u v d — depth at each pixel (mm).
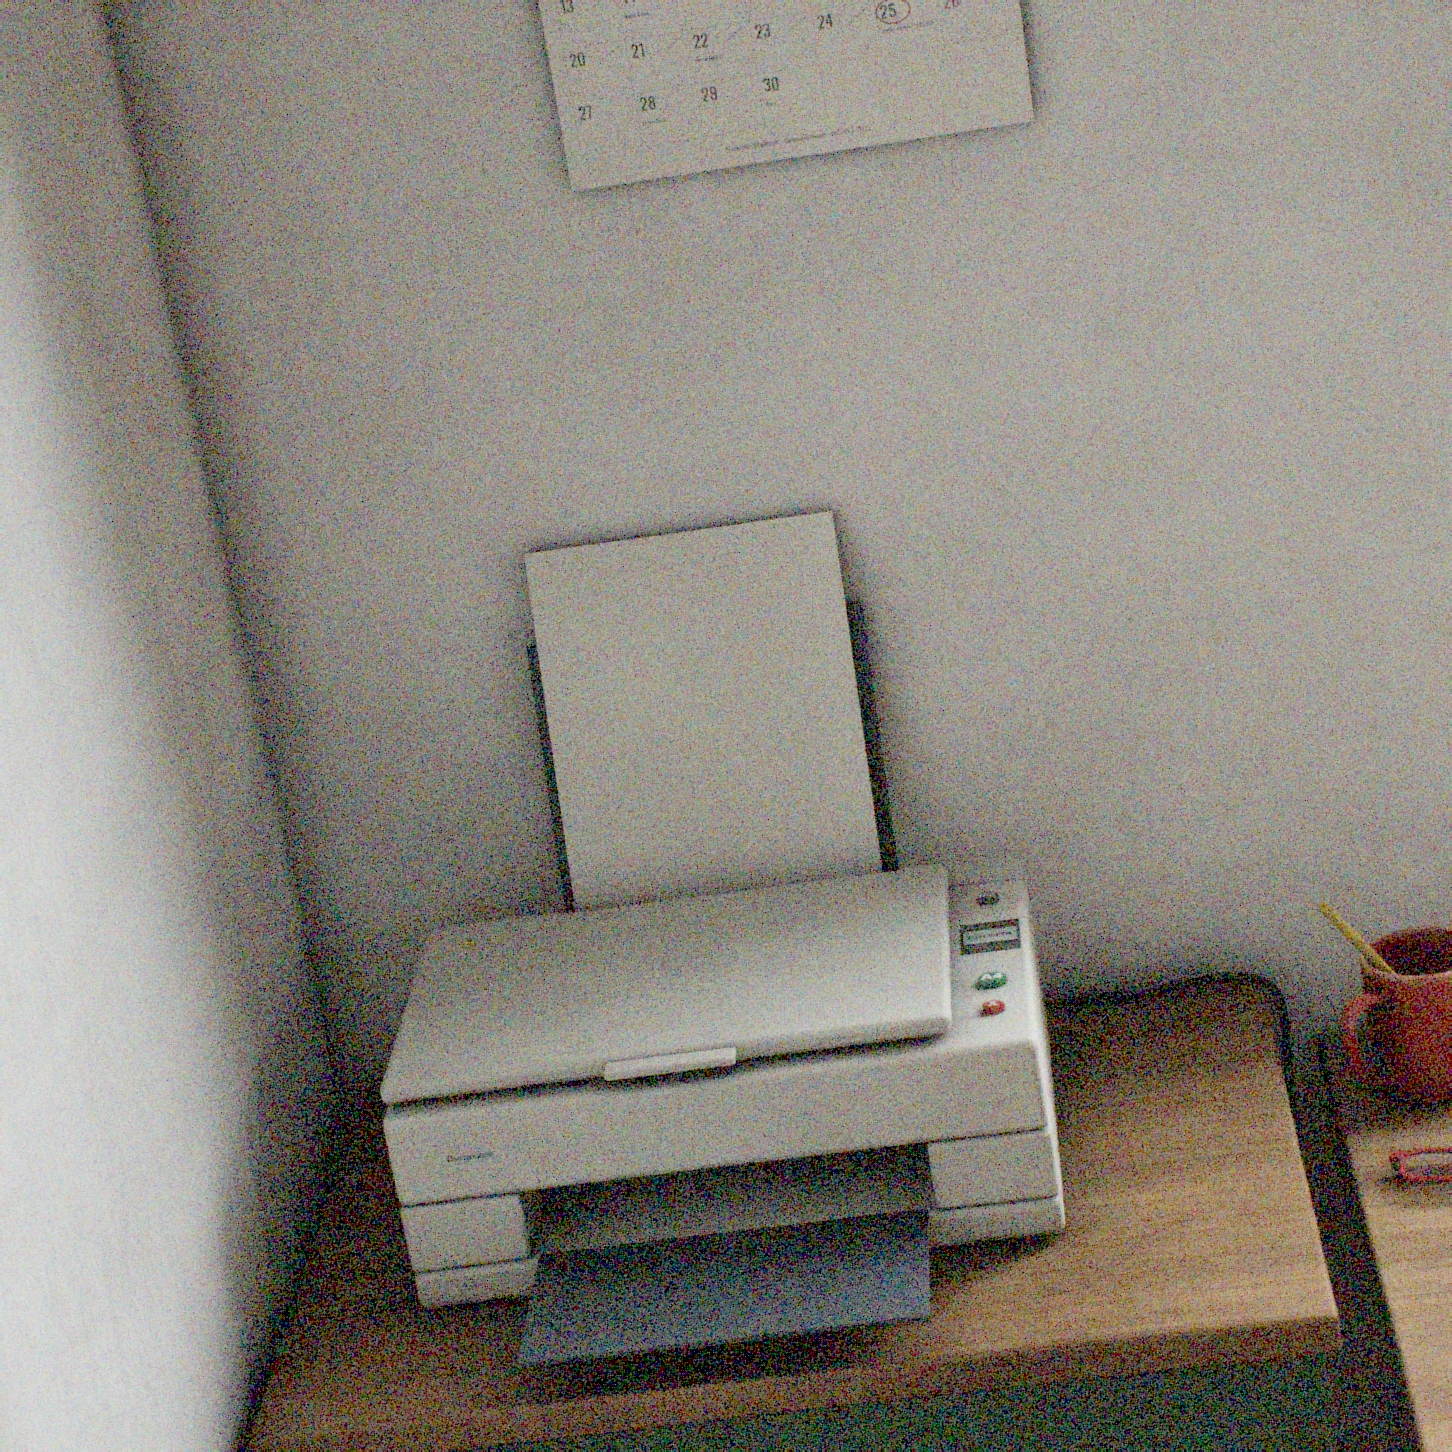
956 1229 2193
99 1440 1897
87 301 2172
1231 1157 2261
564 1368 2147
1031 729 2464
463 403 2407
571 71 2318
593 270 2371
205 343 2402
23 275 2045
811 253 2360
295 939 2495
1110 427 2388
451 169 2354
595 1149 2188
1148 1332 2078
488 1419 2118
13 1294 1787
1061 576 2425
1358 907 2497
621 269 2370
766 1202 2237
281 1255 2326
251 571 2456
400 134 2348
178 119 2353
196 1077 2173
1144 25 2298
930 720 2465
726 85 2316
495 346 2392
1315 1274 2110
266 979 2383
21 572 1958
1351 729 2451
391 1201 2392
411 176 2357
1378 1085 2432
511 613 2456
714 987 2253
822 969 2252
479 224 2365
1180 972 2520
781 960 2276
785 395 2393
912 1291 2096
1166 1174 2253
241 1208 2240
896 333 2375
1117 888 2501
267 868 2432
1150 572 2421
